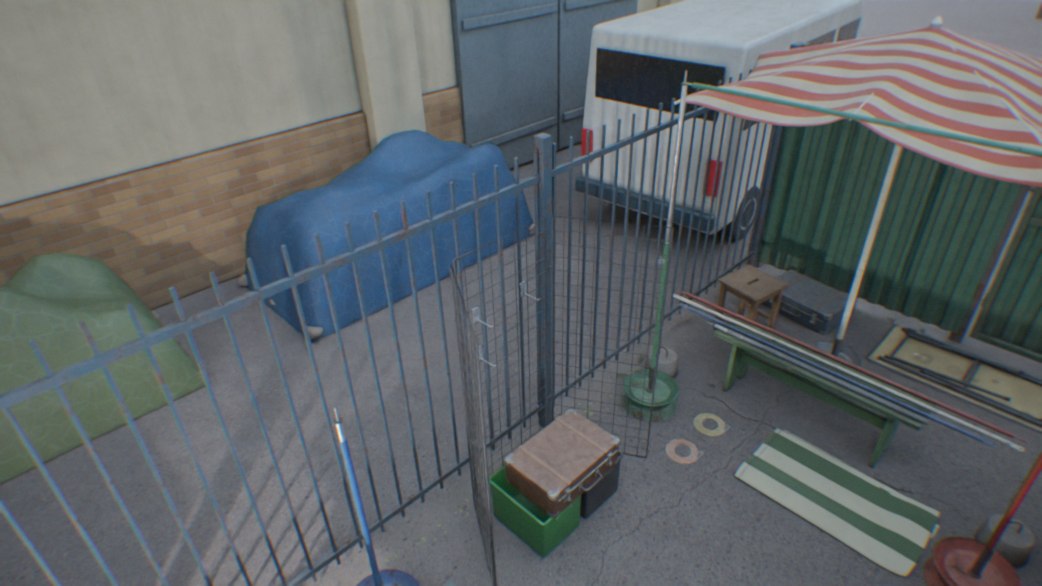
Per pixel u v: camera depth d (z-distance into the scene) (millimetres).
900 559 3041
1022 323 4195
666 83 4998
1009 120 2553
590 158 3210
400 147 5424
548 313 3425
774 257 5260
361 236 4781
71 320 3766
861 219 4606
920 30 3075
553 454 3113
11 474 3607
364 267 4806
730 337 3909
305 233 4507
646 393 3952
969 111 2662
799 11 5564
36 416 3635
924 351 4383
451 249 5334
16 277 3913
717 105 3146
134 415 3991
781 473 3510
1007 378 4129
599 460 3096
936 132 2293
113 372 3879
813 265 5018
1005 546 2989
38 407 3638
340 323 4759
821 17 5473
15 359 3557
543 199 3039
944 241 4283
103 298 4067
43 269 3955
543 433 3235
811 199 4816
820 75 3062
